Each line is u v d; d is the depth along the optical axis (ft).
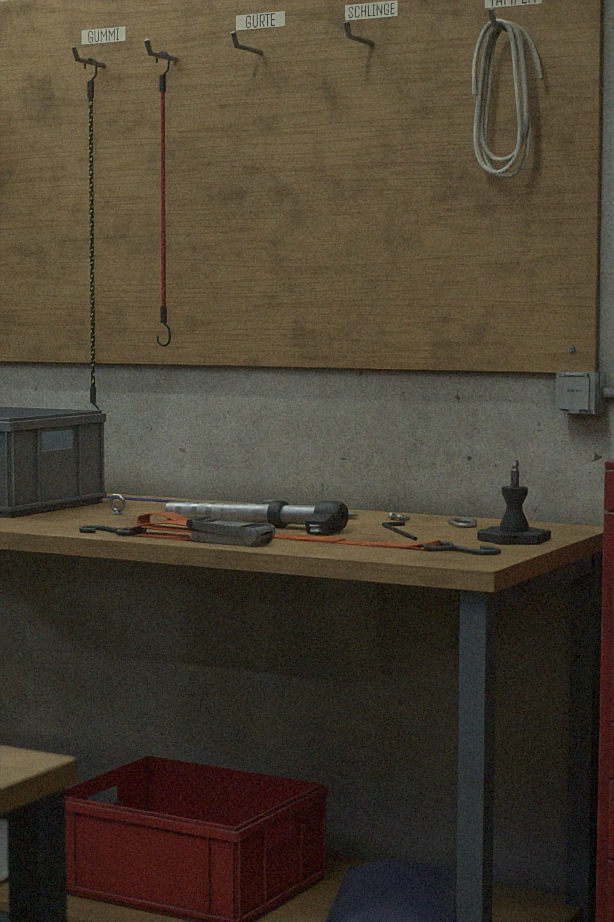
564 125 8.928
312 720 10.015
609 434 8.992
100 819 9.113
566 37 8.884
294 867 9.246
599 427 9.016
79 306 10.536
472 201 9.215
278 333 9.865
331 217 9.638
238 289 9.972
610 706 7.536
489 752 7.694
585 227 8.918
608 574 7.492
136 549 8.390
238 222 9.936
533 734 9.339
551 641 9.244
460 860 7.737
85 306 10.514
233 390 10.097
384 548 8.178
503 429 9.282
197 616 10.349
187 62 10.018
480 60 8.957
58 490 9.699
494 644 7.687
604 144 8.878
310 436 9.869
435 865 9.697
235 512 9.012
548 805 9.329
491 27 9.081
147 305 10.291
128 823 9.021
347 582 9.827
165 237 10.031
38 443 9.487
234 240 9.959
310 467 9.885
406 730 9.718
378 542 8.294
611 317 8.935
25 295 10.733
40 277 10.664
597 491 9.049
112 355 10.445
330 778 9.987
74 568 10.773
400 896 8.469
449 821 9.631
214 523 8.306
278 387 9.946
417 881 8.665
